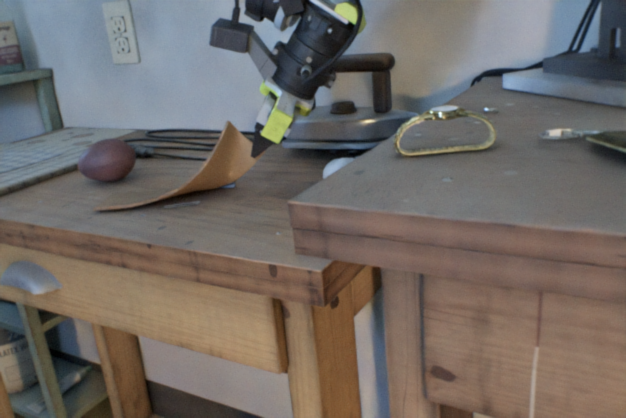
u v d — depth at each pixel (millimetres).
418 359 387
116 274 661
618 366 303
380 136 780
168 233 598
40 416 1416
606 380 309
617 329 297
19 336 1492
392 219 315
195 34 1047
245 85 1029
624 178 327
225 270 537
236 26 642
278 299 564
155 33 1092
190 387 1403
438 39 834
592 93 521
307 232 349
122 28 1121
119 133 1156
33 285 718
